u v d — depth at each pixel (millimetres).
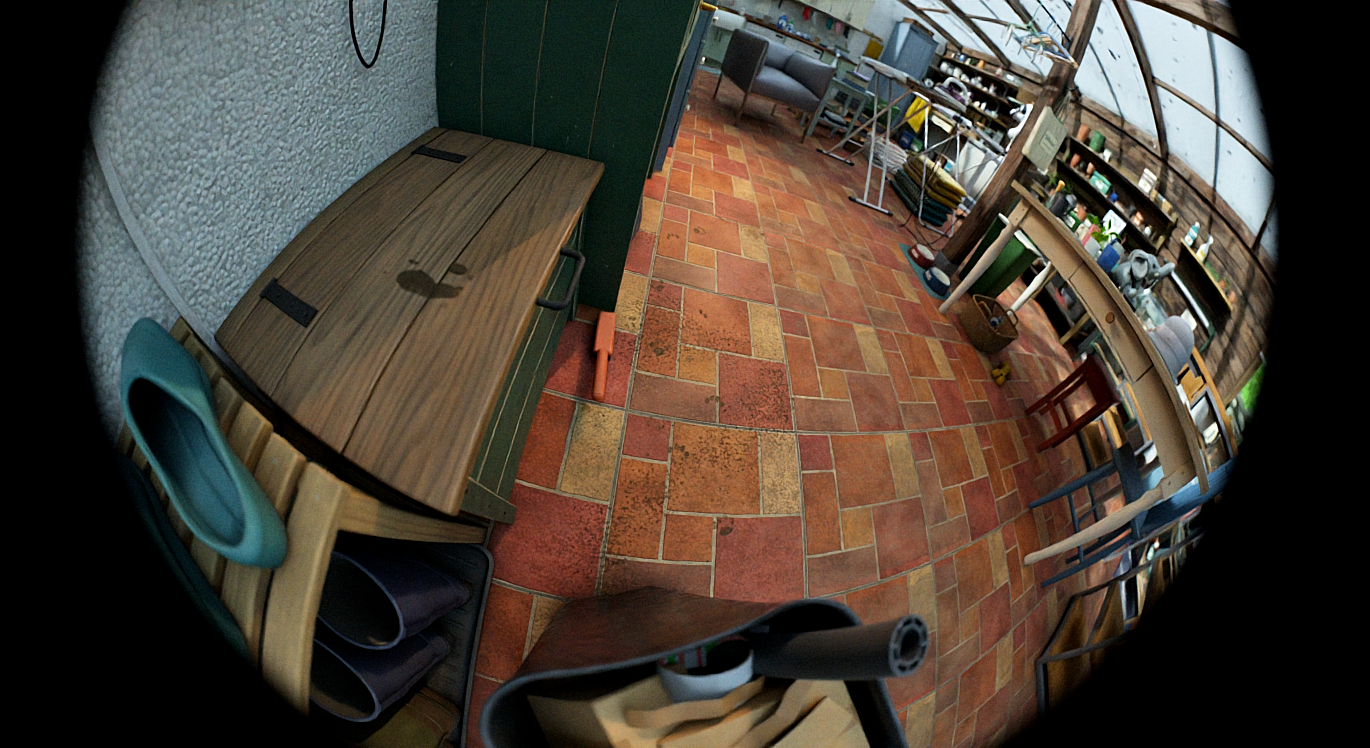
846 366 984
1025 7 1471
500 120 593
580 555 446
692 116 2432
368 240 326
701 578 454
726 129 2409
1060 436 685
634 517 534
